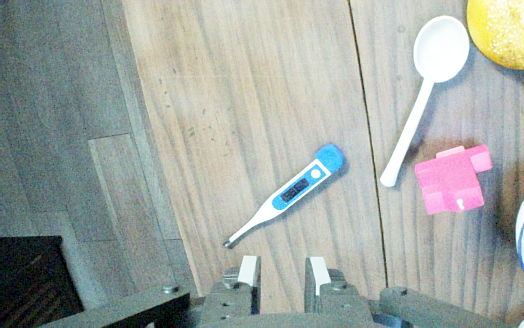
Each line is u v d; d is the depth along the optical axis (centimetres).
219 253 45.2
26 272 129.4
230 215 43.4
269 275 44.7
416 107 34.7
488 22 29.9
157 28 39.0
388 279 41.8
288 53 37.2
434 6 33.2
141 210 137.1
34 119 136.0
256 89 38.8
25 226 152.1
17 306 124.2
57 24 123.4
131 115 127.3
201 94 40.1
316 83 37.5
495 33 29.9
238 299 12.8
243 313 11.8
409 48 34.8
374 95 36.7
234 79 39.0
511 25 29.1
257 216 41.8
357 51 36.2
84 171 137.6
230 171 41.9
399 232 40.0
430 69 34.4
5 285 121.4
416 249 40.2
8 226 154.5
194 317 14.6
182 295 14.5
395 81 35.9
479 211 37.6
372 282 42.3
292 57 37.2
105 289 152.0
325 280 16.4
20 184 146.3
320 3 35.2
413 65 35.1
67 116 132.6
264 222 42.8
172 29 38.8
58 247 151.2
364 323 6.4
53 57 127.2
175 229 136.4
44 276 137.4
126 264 145.7
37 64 129.3
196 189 43.4
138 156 131.2
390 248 40.7
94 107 129.3
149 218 137.3
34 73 130.6
